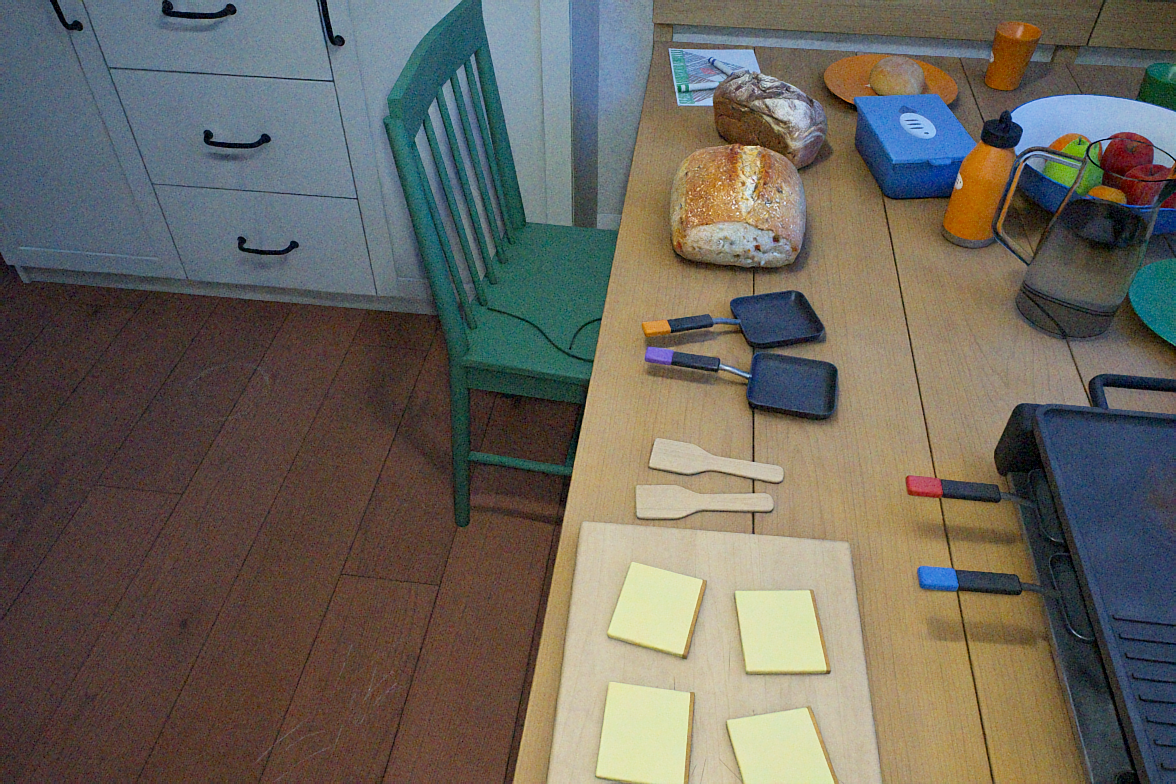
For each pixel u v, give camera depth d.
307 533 1.763
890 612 0.770
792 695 0.694
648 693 0.689
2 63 1.890
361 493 1.835
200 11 1.746
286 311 2.257
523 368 1.435
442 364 2.116
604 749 0.658
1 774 1.424
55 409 2.007
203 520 1.785
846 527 0.835
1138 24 1.912
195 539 1.752
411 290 2.160
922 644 0.749
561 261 1.636
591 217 2.330
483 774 1.425
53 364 2.114
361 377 2.083
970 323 1.048
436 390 2.053
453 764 1.436
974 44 2.034
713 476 0.880
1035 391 0.966
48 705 1.507
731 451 0.903
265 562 1.714
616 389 0.967
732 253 1.092
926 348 1.016
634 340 1.025
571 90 1.773
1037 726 0.698
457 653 1.577
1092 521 0.720
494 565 1.710
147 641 1.593
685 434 0.920
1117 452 0.773
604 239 1.686
